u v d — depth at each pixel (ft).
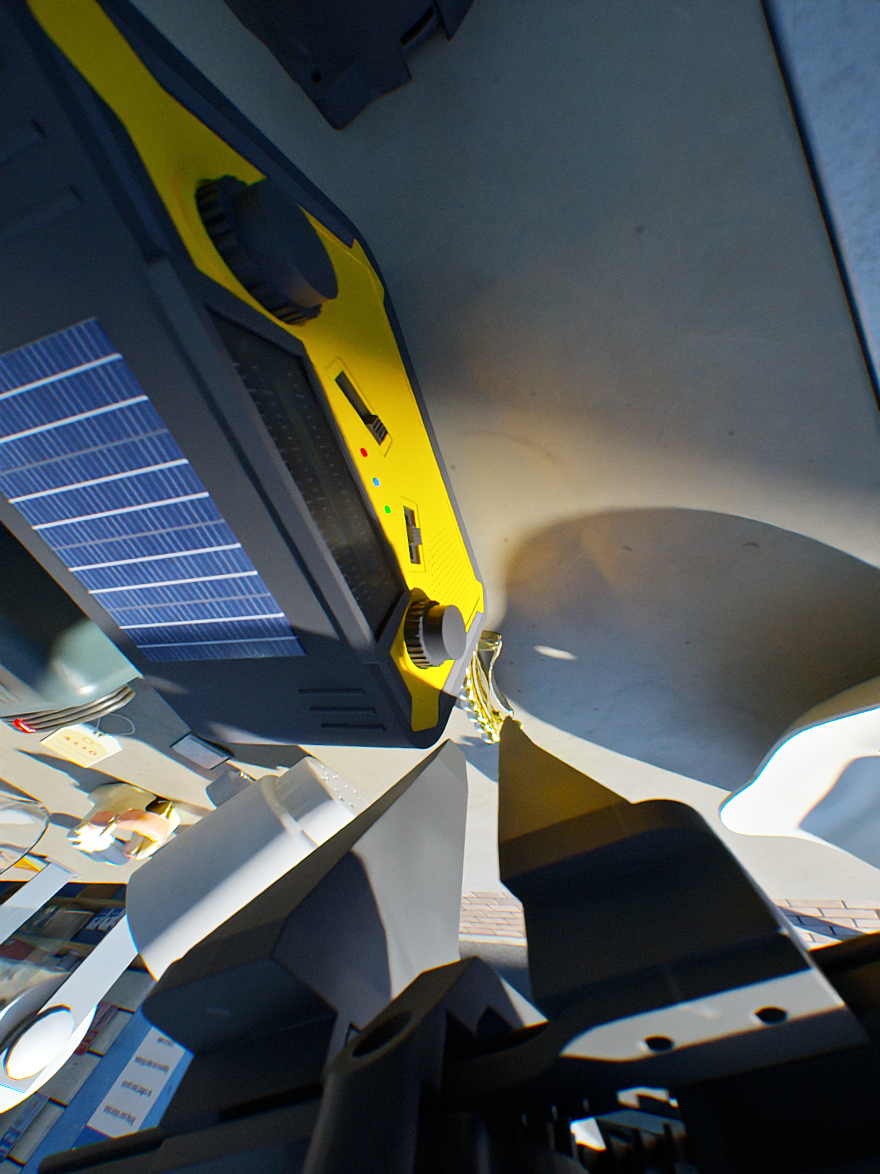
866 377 0.339
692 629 0.497
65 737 1.023
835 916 5.786
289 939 0.202
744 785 0.443
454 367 0.396
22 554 0.493
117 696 0.643
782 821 0.557
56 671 0.489
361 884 0.251
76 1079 3.799
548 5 0.269
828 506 0.394
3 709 0.539
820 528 0.406
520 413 0.406
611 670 0.557
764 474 0.391
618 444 0.403
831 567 0.424
